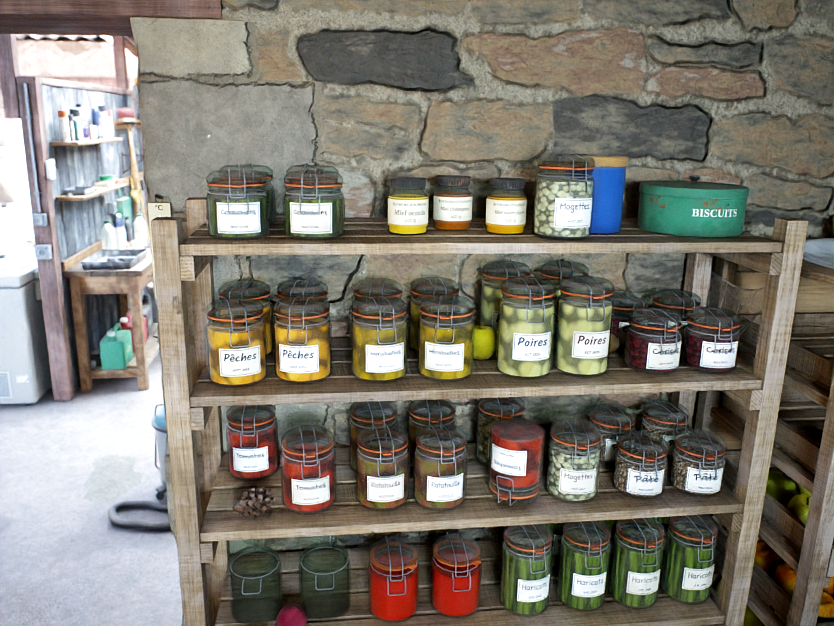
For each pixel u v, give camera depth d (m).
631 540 1.466
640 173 1.580
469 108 1.497
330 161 1.491
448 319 1.342
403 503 1.394
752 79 1.557
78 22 1.447
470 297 1.609
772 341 1.317
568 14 1.479
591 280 1.345
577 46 1.490
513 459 1.347
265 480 1.473
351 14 1.430
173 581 2.905
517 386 1.289
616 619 1.465
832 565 1.322
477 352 1.408
